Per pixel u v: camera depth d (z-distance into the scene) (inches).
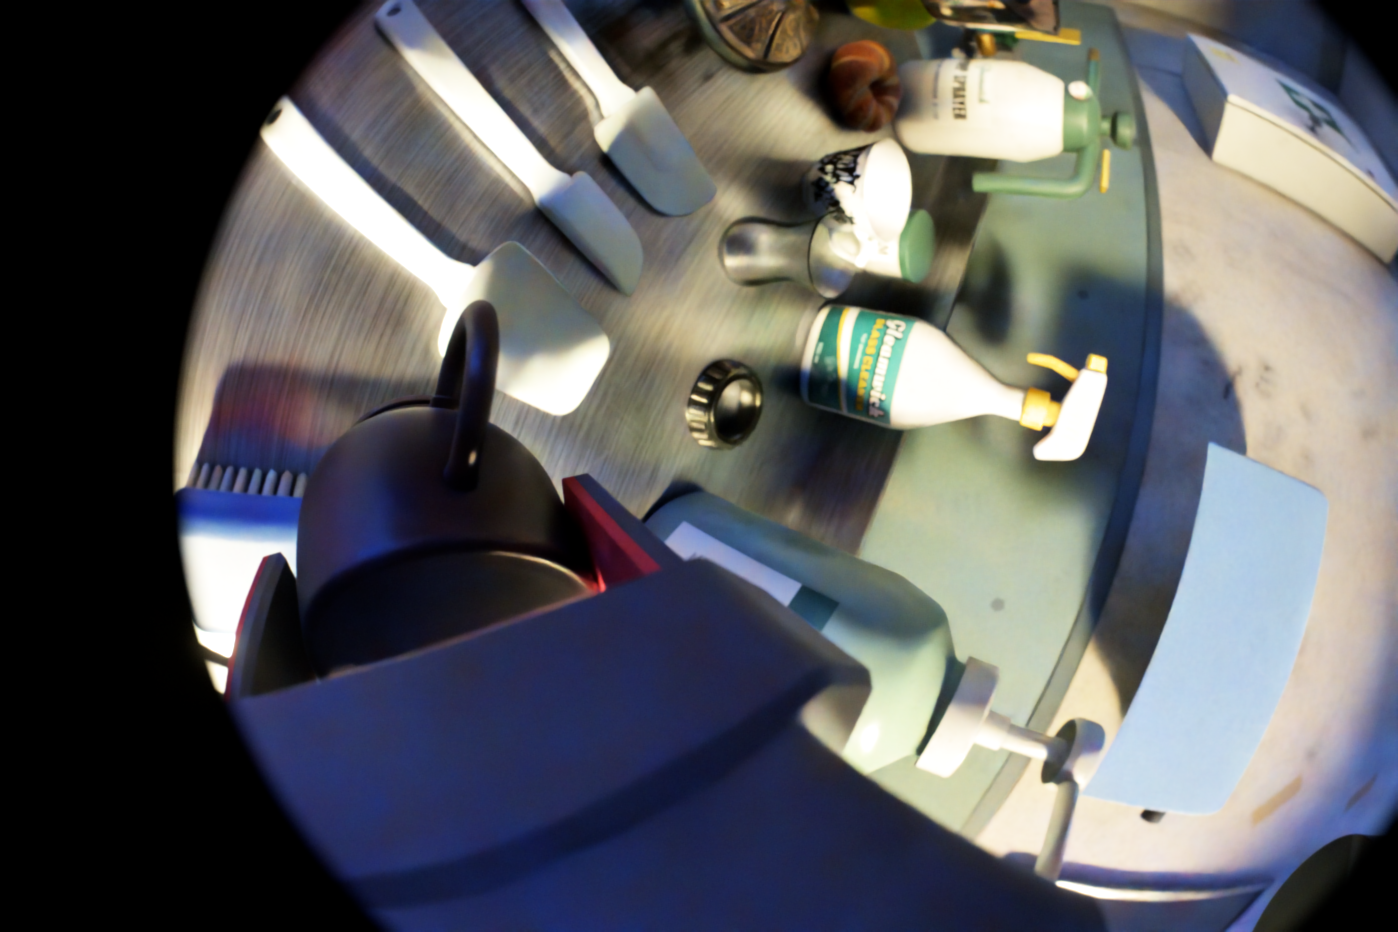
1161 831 8.98
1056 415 12.12
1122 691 12.36
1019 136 12.65
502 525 2.14
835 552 10.30
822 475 18.51
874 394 14.18
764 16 6.16
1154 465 14.28
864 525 17.25
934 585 16.33
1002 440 16.91
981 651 14.93
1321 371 11.02
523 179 4.72
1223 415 13.38
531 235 5.59
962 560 16.22
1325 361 10.92
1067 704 13.07
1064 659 13.62
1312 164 8.40
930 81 12.41
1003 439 16.91
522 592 2.40
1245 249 13.95
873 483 17.60
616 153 6.09
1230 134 12.25
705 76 6.93
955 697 7.80
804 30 7.52
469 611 2.03
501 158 4.15
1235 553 7.75
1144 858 8.66
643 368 9.30
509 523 2.21
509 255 4.93
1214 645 7.33
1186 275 15.27
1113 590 13.73
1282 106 7.70
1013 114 11.83
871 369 14.08
